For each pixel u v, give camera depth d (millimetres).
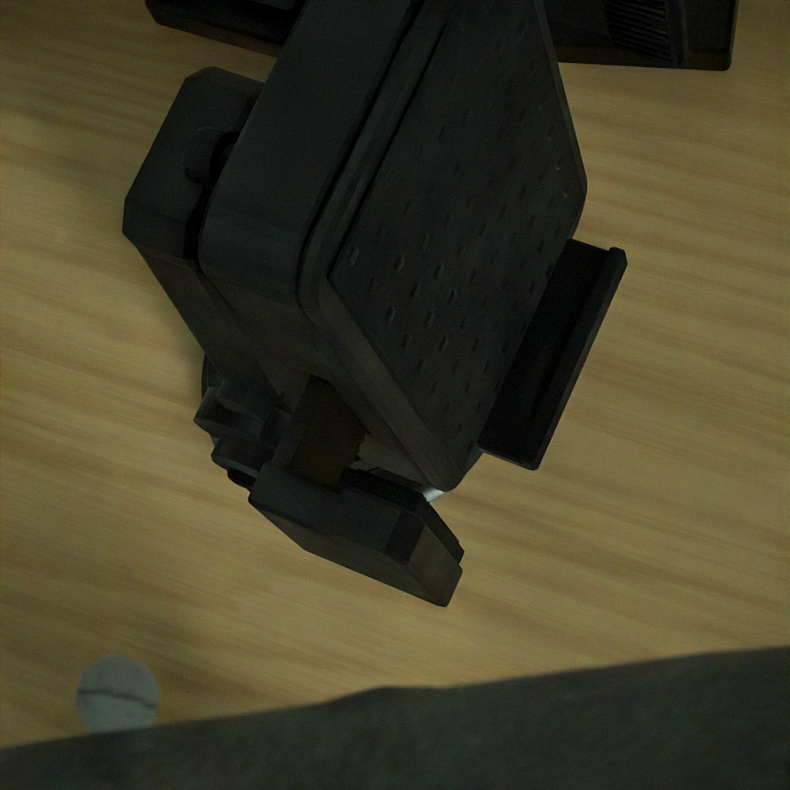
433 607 417
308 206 235
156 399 446
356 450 303
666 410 419
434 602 293
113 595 433
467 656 412
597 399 423
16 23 485
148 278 455
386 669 415
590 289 341
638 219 434
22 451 449
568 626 409
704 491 412
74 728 426
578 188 335
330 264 237
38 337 457
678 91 441
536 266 327
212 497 435
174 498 437
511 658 410
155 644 428
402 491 262
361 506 261
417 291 269
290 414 388
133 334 452
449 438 315
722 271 426
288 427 278
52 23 482
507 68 272
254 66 467
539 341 340
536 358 340
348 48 241
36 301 460
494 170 284
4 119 477
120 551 436
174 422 443
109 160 467
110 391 449
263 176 238
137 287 455
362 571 295
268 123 240
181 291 336
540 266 330
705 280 426
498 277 307
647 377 422
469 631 414
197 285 329
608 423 421
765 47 440
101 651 430
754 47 440
